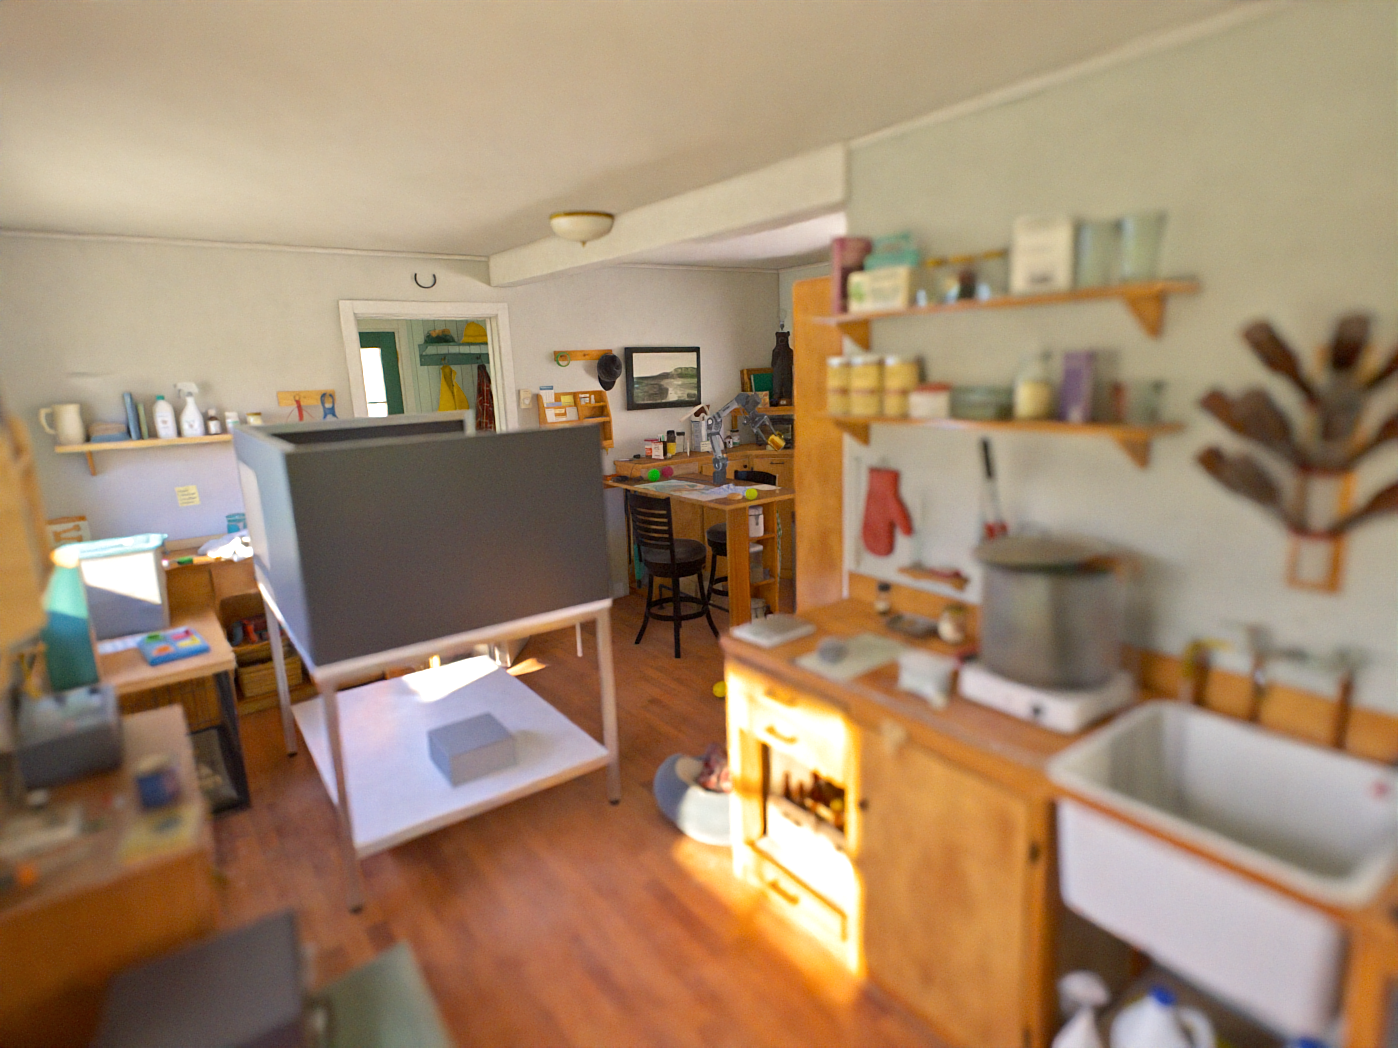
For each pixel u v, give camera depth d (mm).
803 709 2198
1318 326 1621
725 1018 2094
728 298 5971
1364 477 1600
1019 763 1655
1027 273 1943
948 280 2129
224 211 3273
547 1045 2038
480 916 2510
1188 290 1743
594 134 2313
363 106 2009
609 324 5397
